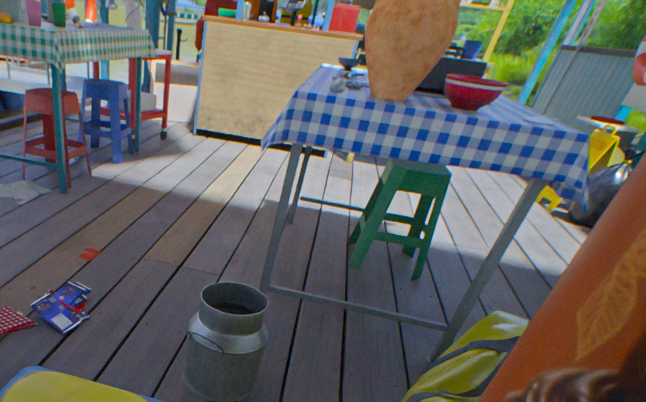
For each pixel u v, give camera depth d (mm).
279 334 1637
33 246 1997
